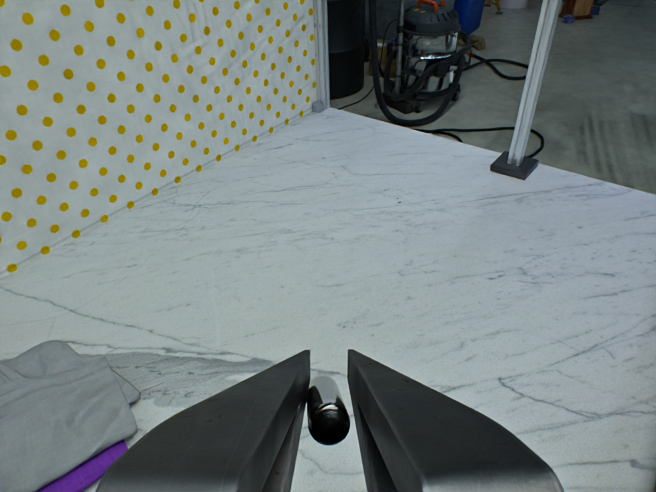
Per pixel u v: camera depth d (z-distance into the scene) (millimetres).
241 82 851
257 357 527
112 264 658
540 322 554
